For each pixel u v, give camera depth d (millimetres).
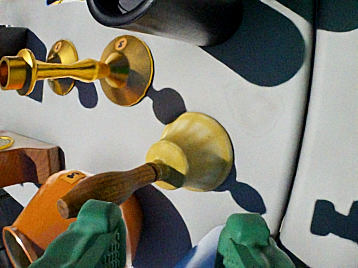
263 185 248
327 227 221
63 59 345
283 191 242
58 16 358
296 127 226
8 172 367
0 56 377
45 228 222
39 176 390
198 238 297
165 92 284
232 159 256
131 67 285
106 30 312
